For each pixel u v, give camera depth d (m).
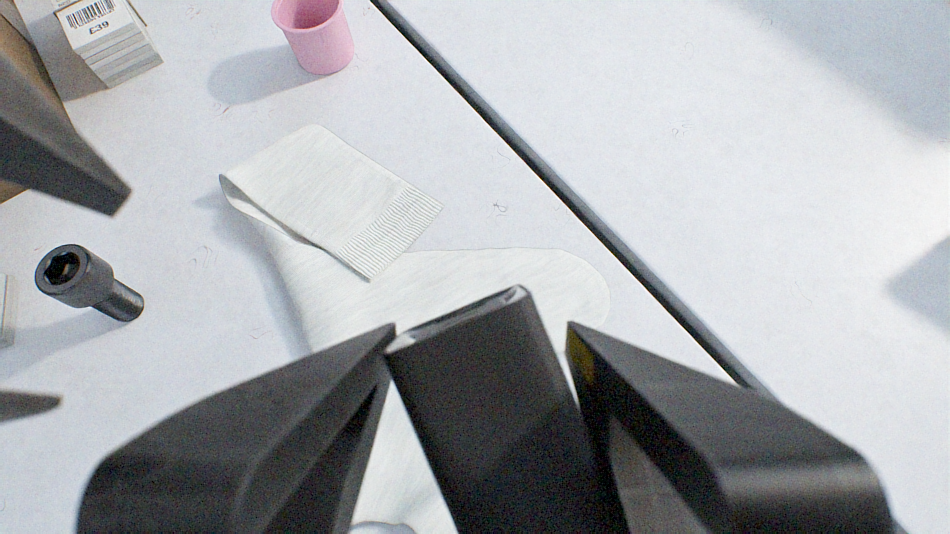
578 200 0.378
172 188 0.398
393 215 0.374
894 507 0.289
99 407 0.338
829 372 0.318
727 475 0.070
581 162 0.384
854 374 0.316
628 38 0.425
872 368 0.317
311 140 0.396
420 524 0.274
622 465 0.113
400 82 0.423
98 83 0.443
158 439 0.077
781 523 0.068
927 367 0.315
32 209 0.399
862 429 0.305
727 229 0.357
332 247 0.357
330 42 0.405
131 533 0.068
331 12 0.428
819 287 0.338
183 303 0.362
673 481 0.083
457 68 0.425
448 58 0.429
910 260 0.341
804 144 0.378
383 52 0.436
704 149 0.382
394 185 0.383
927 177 0.362
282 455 0.080
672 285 0.345
